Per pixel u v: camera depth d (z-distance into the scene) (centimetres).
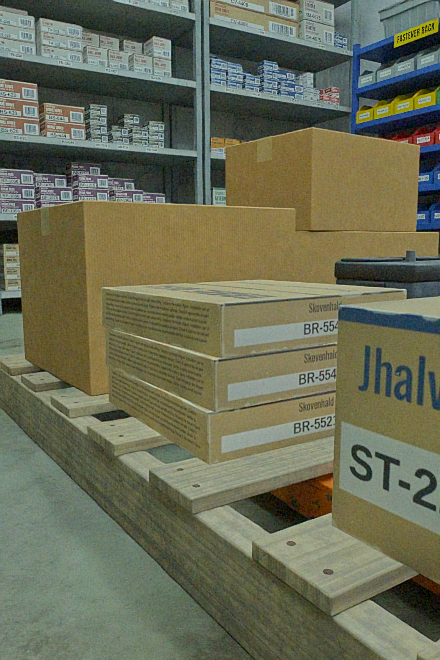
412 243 132.1
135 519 65.4
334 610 38.5
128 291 75.6
